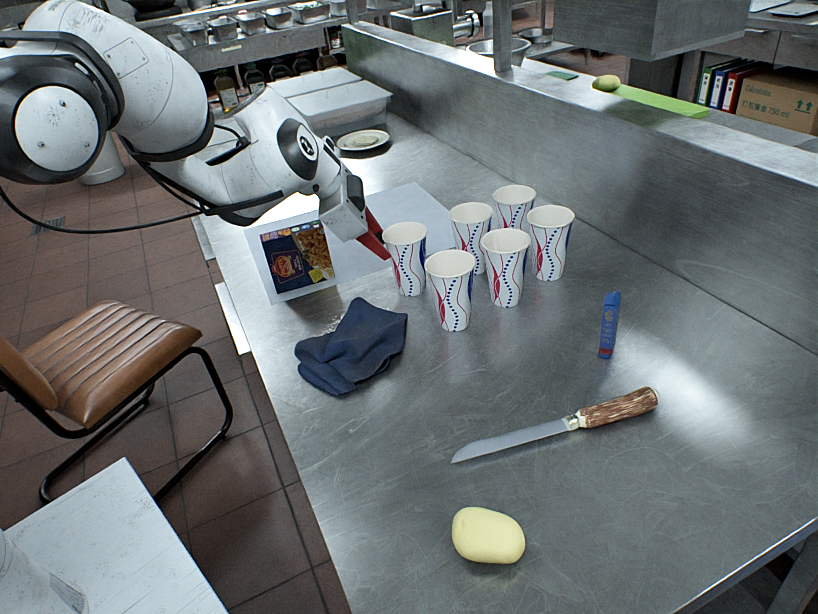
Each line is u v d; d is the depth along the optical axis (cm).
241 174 81.4
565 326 100.6
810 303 86.3
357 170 170.9
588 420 79.9
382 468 79.9
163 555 72.7
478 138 161.3
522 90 134.5
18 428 211.6
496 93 145.0
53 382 156.5
